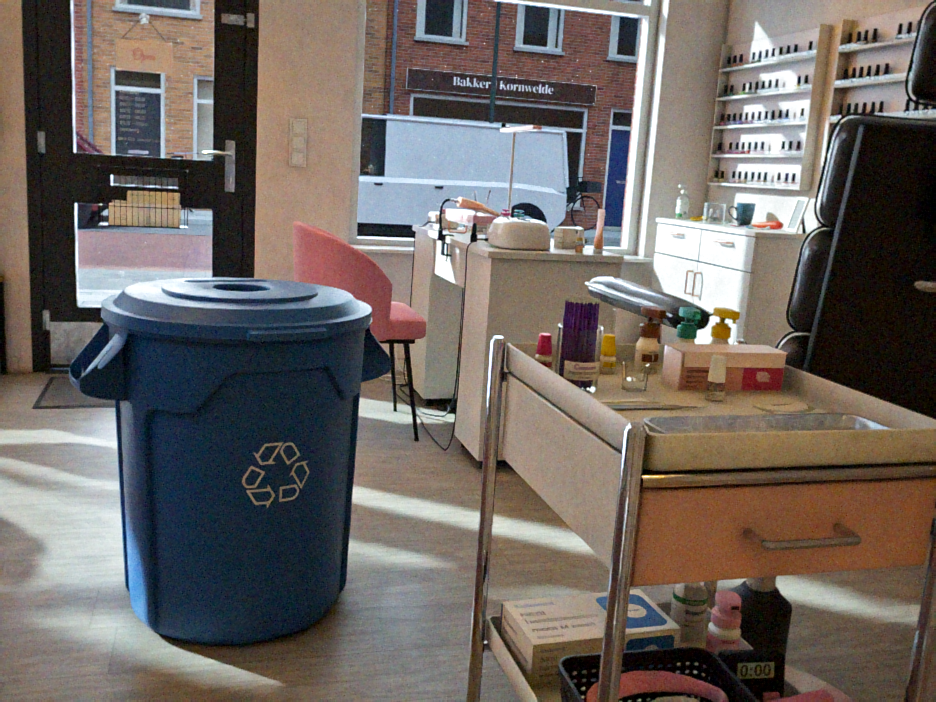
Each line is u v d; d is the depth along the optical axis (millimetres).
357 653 1938
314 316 1845
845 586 2421
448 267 3629
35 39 3878
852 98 3774
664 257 4636
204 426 1804
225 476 1831
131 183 4134
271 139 4224
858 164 1152
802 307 1246
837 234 1186
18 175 3969
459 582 2305
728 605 1114
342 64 4240
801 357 1258
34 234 4036
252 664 1869
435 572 2353
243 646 1936
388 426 3653
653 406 942
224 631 1910
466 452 3378
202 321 1754
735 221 4627
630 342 4945
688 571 797
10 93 3895
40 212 4024
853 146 1168
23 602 2060
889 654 2072
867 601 2338
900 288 1235
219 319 1758
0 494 2686
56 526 2486
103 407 3655
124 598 2110
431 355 3939
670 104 4721
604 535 832
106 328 1934
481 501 1144
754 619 1645
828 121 3837
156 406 1802
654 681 1000
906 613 2283
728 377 1046
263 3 4093
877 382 1281
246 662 1875
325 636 1999
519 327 3099
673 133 4759
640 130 4807
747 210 4318
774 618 1640
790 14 4191
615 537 765
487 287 3059
